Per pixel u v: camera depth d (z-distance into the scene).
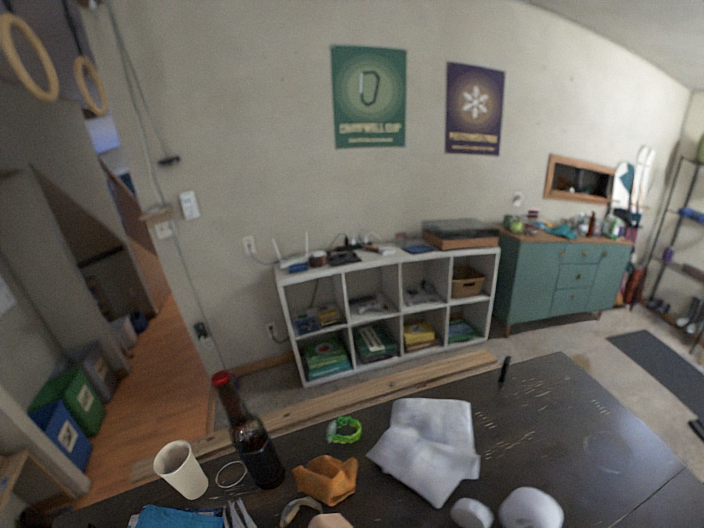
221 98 1.042
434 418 0.644
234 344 2.075
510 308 2.316
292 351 2.316
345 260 1.689
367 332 2.356
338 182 1.632
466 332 2.532
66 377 1.704
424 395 0.720
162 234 1.375
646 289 3.214
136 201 2.685
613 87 1.580
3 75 0.690
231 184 1.384
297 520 0.512
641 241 2.891
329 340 2.261
